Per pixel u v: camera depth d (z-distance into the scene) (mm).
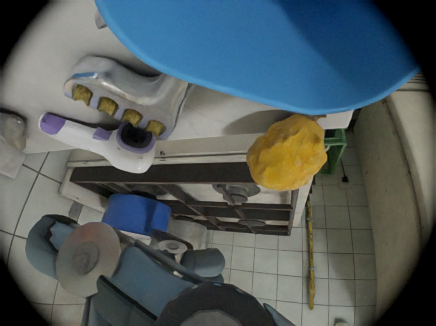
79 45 146
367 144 1132
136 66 162
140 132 220
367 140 1129
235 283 1233
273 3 64
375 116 999
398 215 781
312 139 160
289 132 161
